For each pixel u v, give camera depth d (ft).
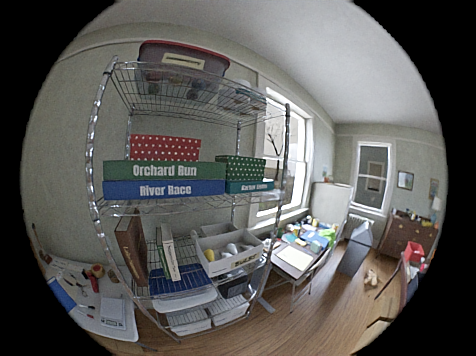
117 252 1.861
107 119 1.506
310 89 4.541
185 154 1.332
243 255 1.831
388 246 3.001
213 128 2.766
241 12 1.263
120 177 0.886
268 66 3.313
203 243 2.120
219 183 1.428
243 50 2.712
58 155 0.837
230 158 1.639
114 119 1.598
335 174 8.125
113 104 1.498
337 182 7.982
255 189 1.721
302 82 4.190
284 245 3.548
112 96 1.429
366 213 5.702
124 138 1.805
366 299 1.530
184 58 1.009
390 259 2.659
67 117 0.818
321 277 3.968
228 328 2.106
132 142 0.967
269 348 1.219
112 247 1.794
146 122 1.987
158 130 2.152
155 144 1.116
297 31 1.593
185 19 1.359
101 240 0.675
